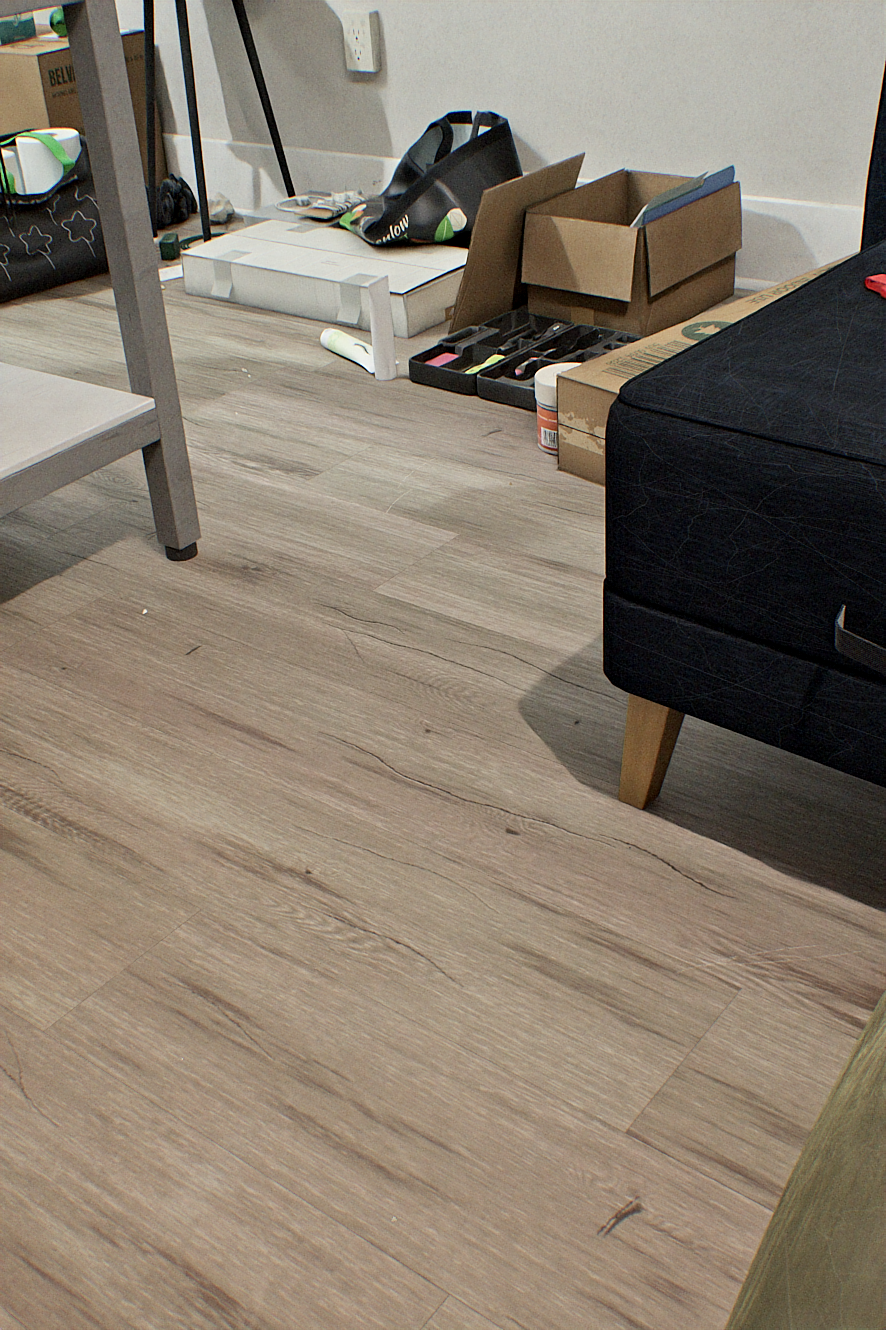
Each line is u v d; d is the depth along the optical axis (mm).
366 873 1396
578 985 1253
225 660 1748
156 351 1831
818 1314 545
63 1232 1072
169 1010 1257
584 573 1879
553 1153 1105
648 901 1338
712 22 2646
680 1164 1089
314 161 3290
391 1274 1025
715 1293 998
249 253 2910
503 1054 1192
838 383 1189
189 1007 1259
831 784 1471
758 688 1249
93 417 1806
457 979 1268
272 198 3411
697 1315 985
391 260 2806
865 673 1182
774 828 1417
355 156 3225
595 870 1380
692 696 1302
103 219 1755
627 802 1462
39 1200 1097
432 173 2820
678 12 2674
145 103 3451
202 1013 1252
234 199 3482
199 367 2621
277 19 3202
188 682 1711
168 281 3080
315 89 3227
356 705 1647
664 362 1293
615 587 1312
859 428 1121
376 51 3072
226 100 3389
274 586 1900
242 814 1487
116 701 1685
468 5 2916
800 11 2548
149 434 1858
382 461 2220
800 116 2629
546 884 1367
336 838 1445
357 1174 1099
